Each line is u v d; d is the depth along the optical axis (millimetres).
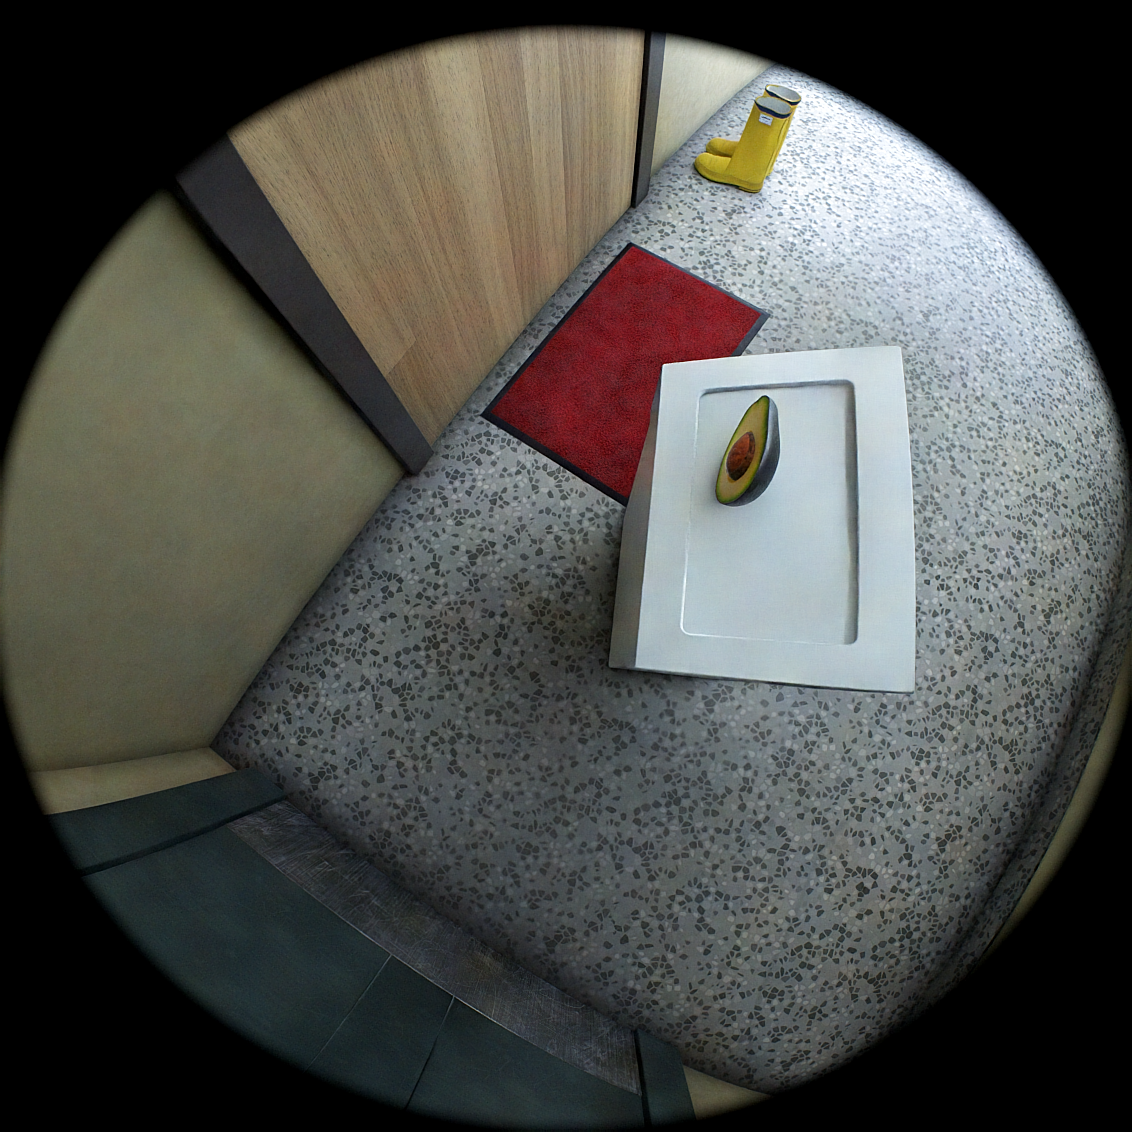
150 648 702
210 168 372
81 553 519
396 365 827
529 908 910
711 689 978
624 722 972
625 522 955
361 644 1018
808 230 1186
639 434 1079
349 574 1047
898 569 398
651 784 948
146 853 597
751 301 1145
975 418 1072
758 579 447
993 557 1008
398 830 945
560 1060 677
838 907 887
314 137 452
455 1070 556
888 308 1134
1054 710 939
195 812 734
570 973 883
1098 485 1031
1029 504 1028
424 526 1062
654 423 545
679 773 950
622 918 901
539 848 931
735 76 1218
